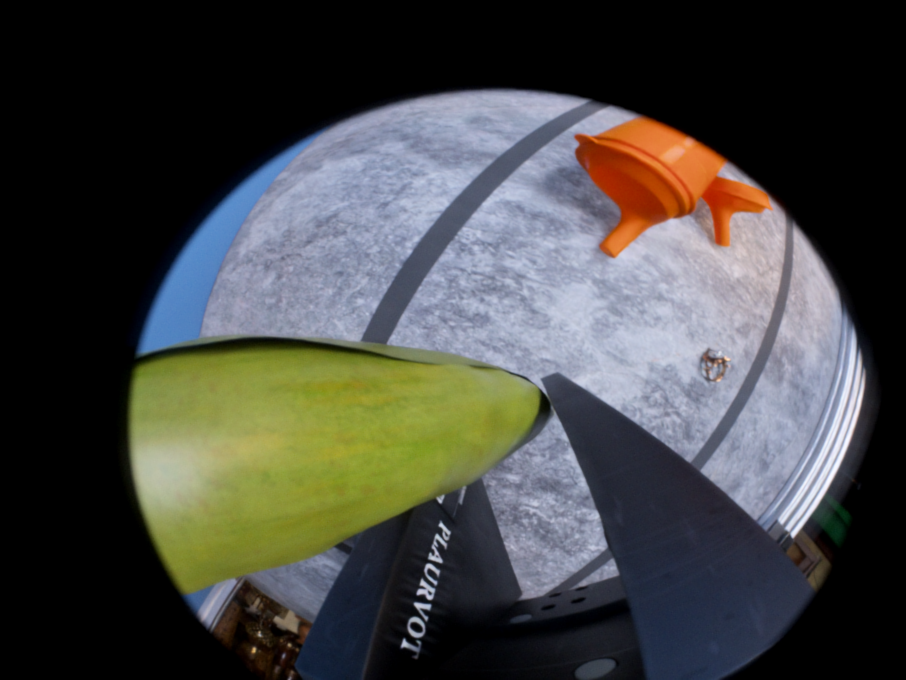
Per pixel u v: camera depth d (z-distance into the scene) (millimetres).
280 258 124
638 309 141
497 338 151
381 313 145
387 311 145
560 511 193
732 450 174
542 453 176
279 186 89
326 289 138
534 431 77
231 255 113
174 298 73
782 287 114
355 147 84
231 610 580
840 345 113
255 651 460
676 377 155
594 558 214
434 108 65
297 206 106
